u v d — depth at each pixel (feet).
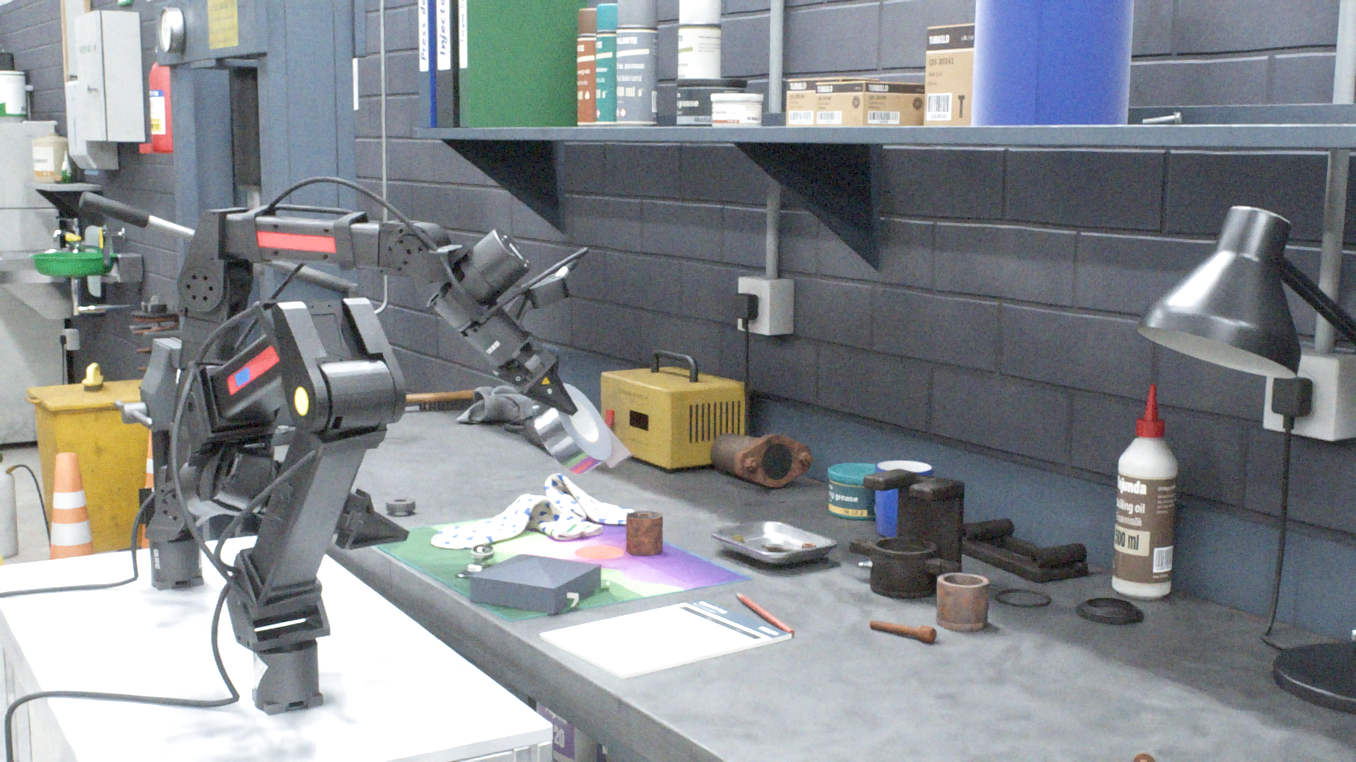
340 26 10.096
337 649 5.377
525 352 5.877
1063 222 6.273
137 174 18.965
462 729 4.660
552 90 8.934
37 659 5.238
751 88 8.017
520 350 5.891
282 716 4.748
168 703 4.824
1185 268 5.779
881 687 4.727
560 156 9.739
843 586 5.802
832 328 7.602
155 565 6.064
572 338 9.869
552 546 6.310
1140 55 5.878
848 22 7.317
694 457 7.778
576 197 9.680
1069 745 4.286
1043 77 5.370
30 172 22.357
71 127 19.911
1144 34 5.855
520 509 6.535
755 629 5.224
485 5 8.644
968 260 6.756
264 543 4.678
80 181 21.713
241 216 5.822
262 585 4.699
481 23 8.647
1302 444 5.414
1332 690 4.592
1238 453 5.643
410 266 5.715
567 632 5.168
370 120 12.456
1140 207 5.935
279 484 4.291
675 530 6.611
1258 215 4.199
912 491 5.606
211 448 5.094
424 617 6.246
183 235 9.556
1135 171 5.942
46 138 21.201
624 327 9.305
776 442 7.395
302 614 4.855
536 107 8.896
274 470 4.968
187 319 5.898
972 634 5.250
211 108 11.998
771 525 6.416
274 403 4.783
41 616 5.707
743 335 8.254
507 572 5.525
